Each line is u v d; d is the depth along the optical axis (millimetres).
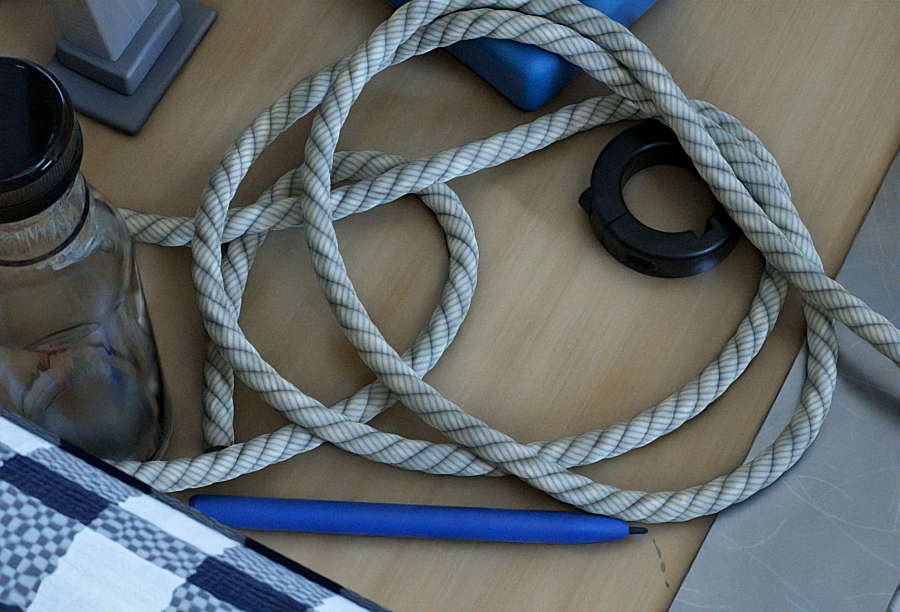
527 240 734
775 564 682
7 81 548
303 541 687
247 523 681
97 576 194
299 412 685
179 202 740
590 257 732
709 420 706
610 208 725
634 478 697
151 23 750
